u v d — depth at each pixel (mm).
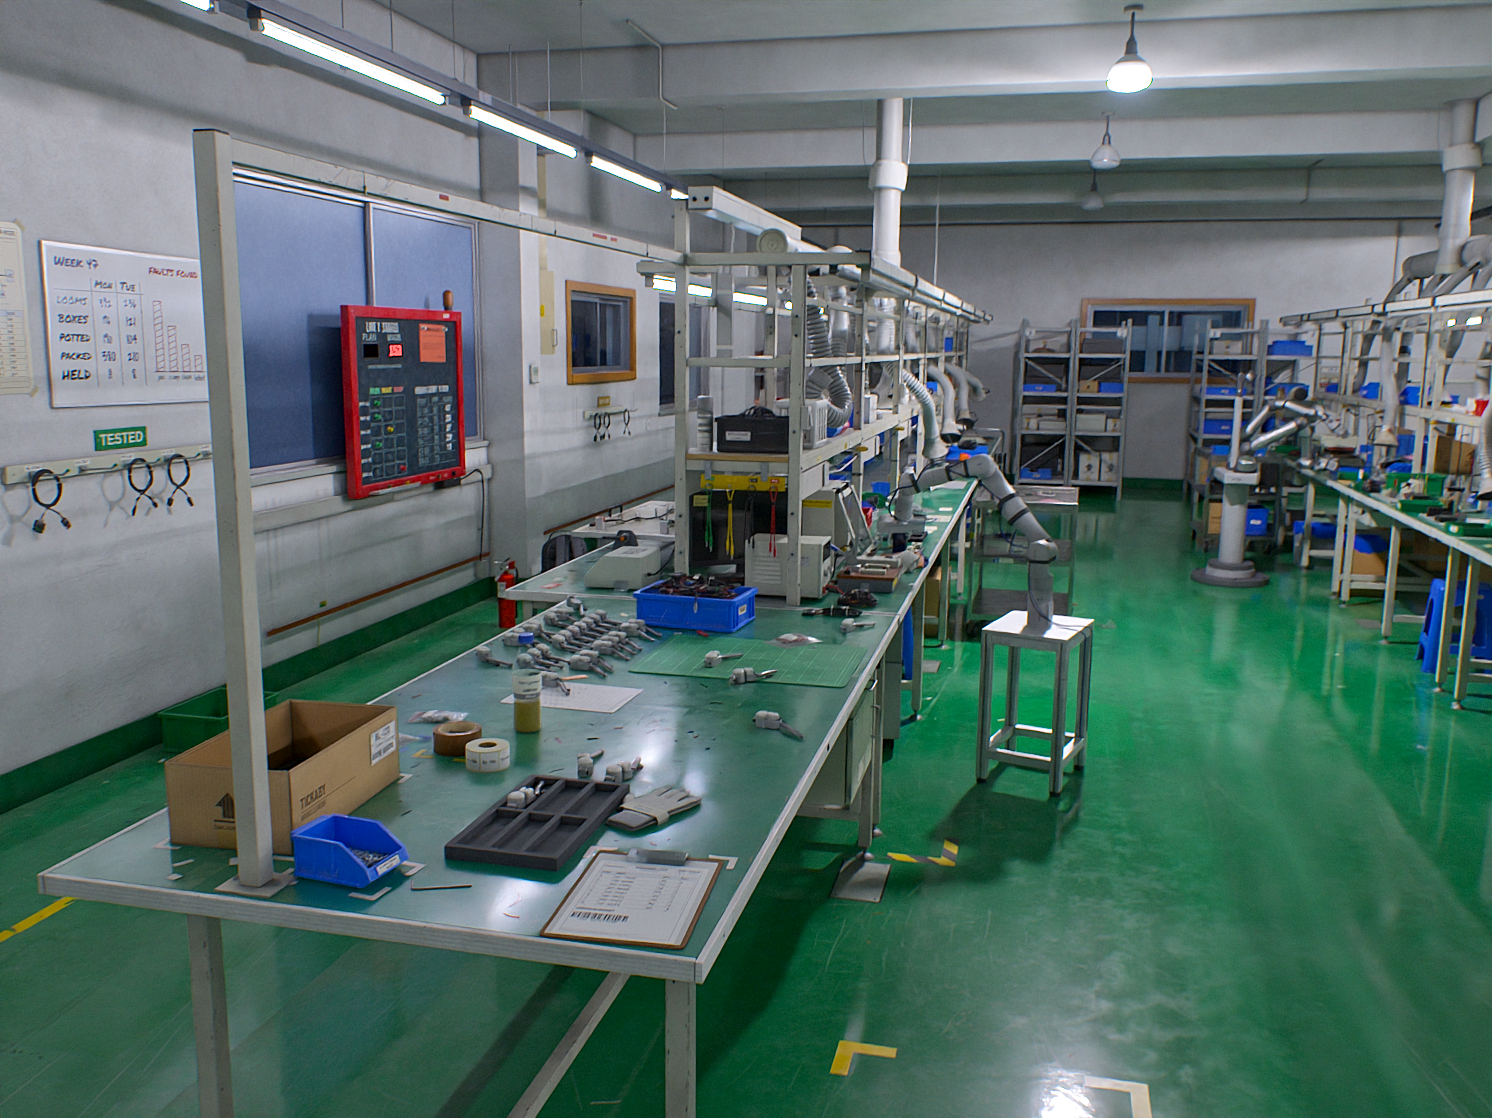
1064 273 14690
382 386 6577
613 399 10359
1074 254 14629
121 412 4865
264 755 1978
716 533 4599
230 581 1903
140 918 3604
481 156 7744
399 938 1887
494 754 2541
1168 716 5689
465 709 2978
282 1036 3001
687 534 4276
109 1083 2804
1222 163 11824
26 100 4345
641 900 1956
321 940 3483
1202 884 3906
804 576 4274
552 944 1824
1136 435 14792
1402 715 5741
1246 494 8865
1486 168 11644
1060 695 4575
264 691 5344
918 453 8197
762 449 4238
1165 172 12319
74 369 4604
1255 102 8895
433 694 3102
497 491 8090
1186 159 9633
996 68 6935
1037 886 3879
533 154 7896
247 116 5526
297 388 6133
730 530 4620
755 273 13655
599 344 10074
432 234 7310
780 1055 2942
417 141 6995
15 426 4369
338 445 6513
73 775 4700
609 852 2142
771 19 6763
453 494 7637
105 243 4739
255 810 1963
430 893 1983
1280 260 14105
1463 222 8858
